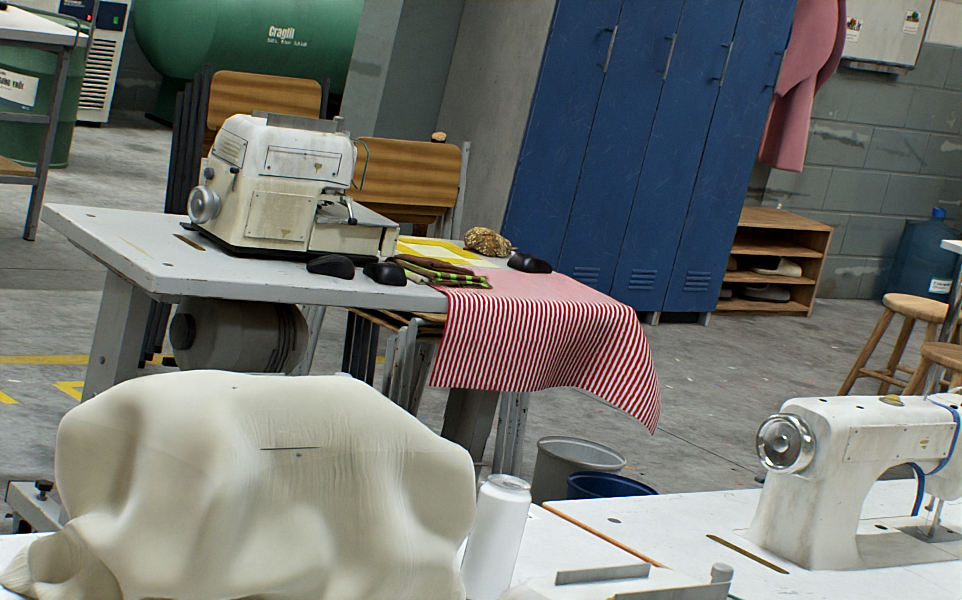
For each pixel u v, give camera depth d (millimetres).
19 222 8024
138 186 9139
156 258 4488
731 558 3356
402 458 2679
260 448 2547
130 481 2559
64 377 6244
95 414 2582
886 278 10256
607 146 8134
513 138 7902
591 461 5695
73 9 9973
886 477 7121
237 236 4630
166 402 2547
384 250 4823
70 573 2588
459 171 6037
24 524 4910
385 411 2672
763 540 3448
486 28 8004
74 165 9283
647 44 8099
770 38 8517
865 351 7742
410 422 2698
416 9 7953
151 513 2488
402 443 2679
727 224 8702
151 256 4496
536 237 8049
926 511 3859
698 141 8441
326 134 4700
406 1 7912
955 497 3667
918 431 3484
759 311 9280
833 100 9605
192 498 2484
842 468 3389
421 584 2705
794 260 9513
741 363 8311
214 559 2466
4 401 5907
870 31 9598
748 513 3612
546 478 5539
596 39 7925
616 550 3274
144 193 9024
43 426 5771
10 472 5368
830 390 8187
